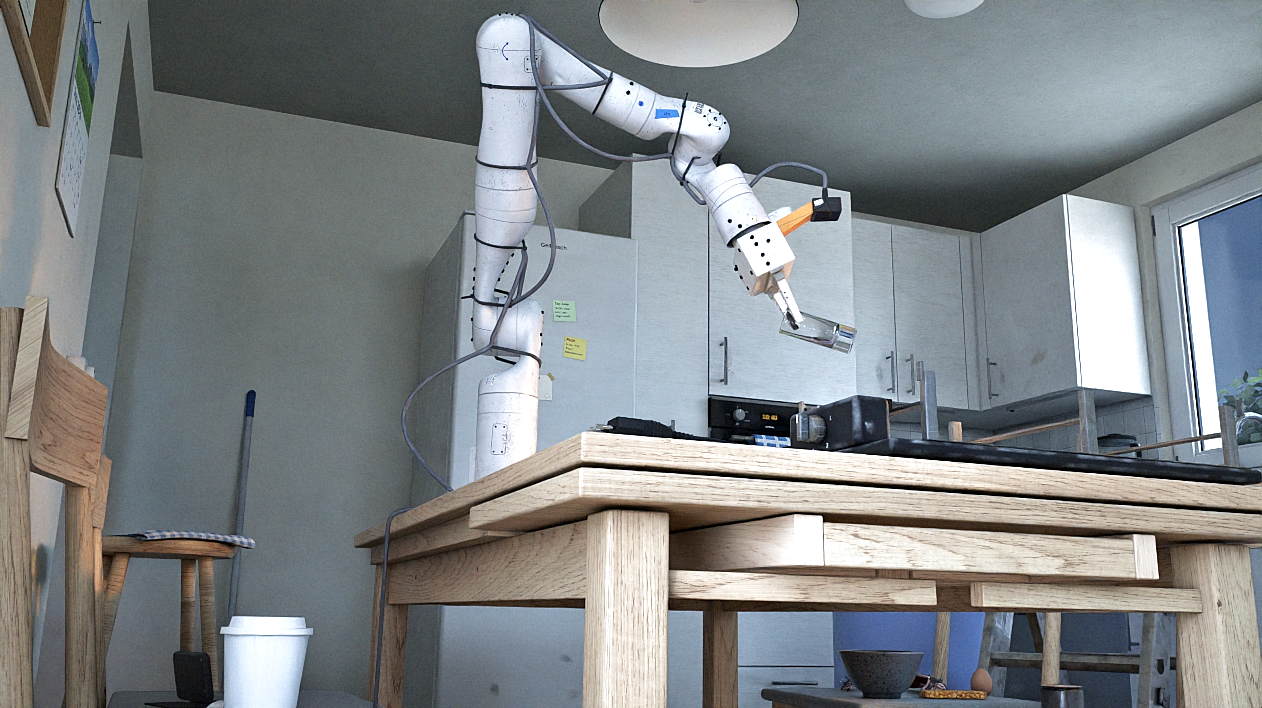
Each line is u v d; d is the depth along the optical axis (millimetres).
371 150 4127
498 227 1601
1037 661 2616
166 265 3768
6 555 870
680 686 3504
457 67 3675
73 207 2196
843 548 1001
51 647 3341
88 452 1233
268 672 1112
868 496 1011
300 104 3964
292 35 3491
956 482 1048
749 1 1985
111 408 3597
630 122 1602
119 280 3636
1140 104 3842
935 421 1101
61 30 1788
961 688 3073
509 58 1513
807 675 3676
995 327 4433
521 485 1092
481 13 3342
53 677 3326
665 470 962
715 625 2324
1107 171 4411
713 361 3799
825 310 4015
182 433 3672
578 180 4420
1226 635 1184
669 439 947
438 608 3254
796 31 3410
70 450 1173
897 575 1200
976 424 4771
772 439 3717
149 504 3589
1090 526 1100
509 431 1619
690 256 3855
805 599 1029
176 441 3660
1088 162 4330
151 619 3519
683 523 1138
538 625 3287
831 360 3978
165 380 3688
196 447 3679
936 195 4692
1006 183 4551
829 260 4069
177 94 3906
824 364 3964
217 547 2315
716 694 2292
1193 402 3979
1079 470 1156
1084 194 4541
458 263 3507
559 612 3319
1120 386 4051
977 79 3688
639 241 3793
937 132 4091
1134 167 4303
